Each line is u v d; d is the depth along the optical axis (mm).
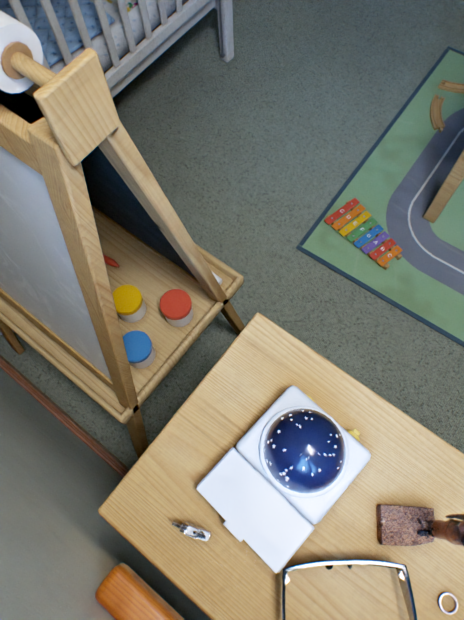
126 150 464
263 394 649
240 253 1601
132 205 705
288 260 1584
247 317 1509
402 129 1776
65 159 405
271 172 1728
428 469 603
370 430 624
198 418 639
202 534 541
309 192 1687
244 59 1956
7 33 370
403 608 545
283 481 540
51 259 626
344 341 1466
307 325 1491
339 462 534
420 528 560
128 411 933
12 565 371
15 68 383
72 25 1461
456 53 1917
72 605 386
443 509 584
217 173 1735
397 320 1486
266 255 1594
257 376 659
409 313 1488
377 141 1758
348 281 1545
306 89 1879
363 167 1715
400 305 1500
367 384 1411
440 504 586
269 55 1960
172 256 918
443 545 569
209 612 551
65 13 1484
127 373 804
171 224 628
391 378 1415
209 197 1695
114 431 1385
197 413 642
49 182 444
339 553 570
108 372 867
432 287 1520
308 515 552
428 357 1436
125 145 459
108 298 603
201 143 1793
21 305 964
